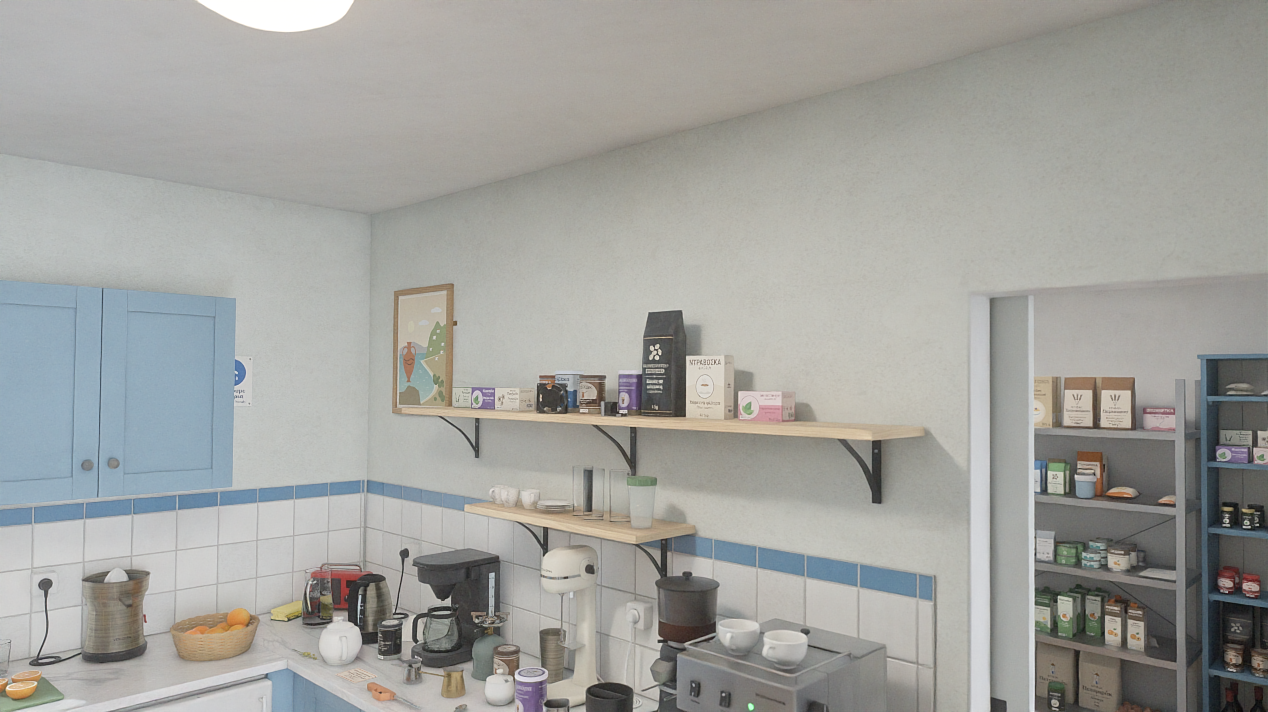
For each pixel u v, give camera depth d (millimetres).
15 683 2462
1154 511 4086
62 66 2004
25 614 2815
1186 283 1657
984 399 1924
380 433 3649
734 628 1863
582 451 2746
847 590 2055
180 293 3178
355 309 3691
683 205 2466
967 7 1651
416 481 3439
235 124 2445
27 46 1885
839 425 1931
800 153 2189
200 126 2467
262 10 1504
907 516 1962
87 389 2671
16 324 2546
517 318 3000
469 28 1769
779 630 1783
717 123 2384
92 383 2681
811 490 2143
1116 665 4401
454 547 3224
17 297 2542
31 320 2573
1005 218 1822
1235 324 4251
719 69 1986
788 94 2153
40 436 2587
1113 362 4632
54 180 2892
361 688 2569
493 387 2910
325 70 2015
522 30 1777
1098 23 1702
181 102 2256
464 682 2628
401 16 1714
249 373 3353
